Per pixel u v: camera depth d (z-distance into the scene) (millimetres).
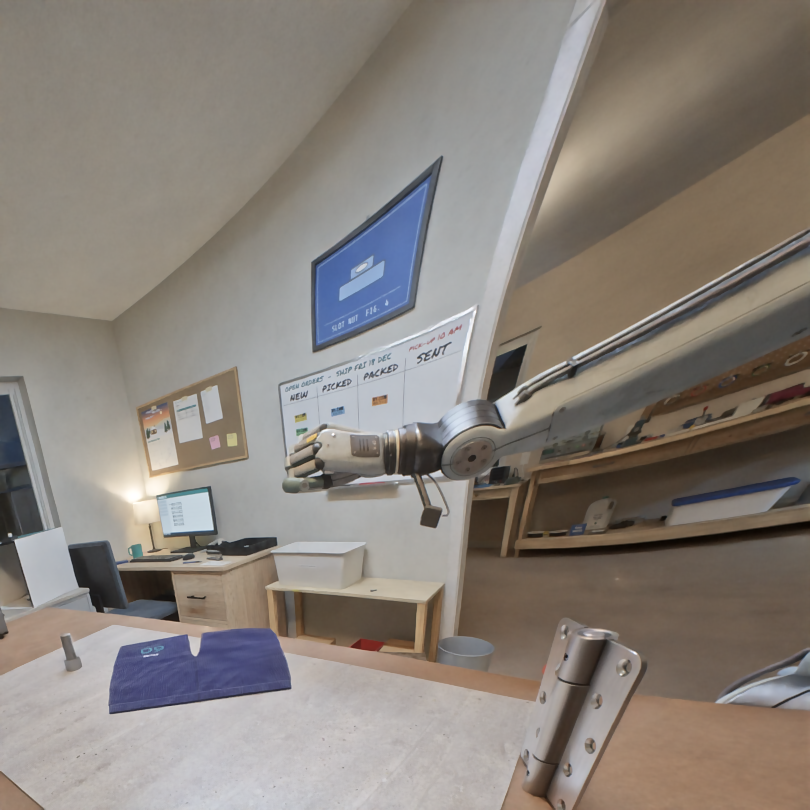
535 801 303
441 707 442
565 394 401
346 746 420
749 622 2089
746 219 3066
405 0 1356
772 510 3058
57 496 2737
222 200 1754
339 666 579
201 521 2753
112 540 3120
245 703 539
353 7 1318
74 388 2589
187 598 2546
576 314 3532
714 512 3172
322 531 2330
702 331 361
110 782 448
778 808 267
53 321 2374
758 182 3020
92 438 2781
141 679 661
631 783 299
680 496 3546
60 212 1625
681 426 3110
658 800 282
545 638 2368
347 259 1625
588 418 406
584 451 3592
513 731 379
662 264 3258
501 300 1399
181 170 1574
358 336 1717
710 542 3296
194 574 2412
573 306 3528
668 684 1750
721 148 2837
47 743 547
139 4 1162
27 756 528
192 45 1259
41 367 2409
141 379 2695
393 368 1673
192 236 1921
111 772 464
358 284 1632
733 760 304
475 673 494
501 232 1350
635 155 2510
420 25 1363
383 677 528
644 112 2219
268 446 2307
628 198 2923
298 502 2351
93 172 1499
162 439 2819
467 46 1317
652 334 372
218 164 1592
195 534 2852
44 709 641
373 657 589
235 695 559
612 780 304
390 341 1646
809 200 2958
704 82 2216
